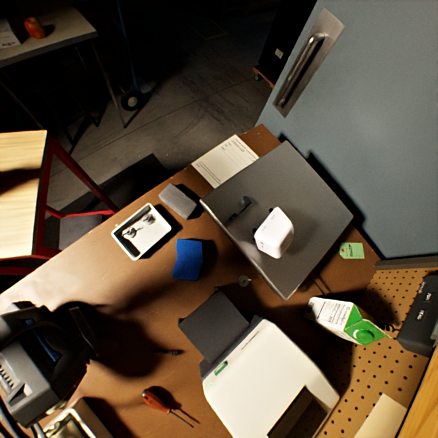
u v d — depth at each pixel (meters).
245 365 0.318
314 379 0.299
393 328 0.364
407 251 0.593
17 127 1.352
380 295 0.498
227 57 2.090
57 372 0.264
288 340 0.335
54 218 1.233
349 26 0.416
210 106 1.800
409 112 0.415
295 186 0.527
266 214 0.483
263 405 0.282
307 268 0.465
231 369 0.318
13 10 0.779
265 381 0.302
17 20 0.776
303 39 0.518
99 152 1.439
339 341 0.474
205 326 0.392
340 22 0.425
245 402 0.287
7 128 1.333
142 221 0.466
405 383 0.292
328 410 0.303
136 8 2.007
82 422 0.310
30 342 0.279
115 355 0.389
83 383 0.360
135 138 1.538
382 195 0.578
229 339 0.394
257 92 2.002
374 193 0.598
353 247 0.596
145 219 0.475
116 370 0.380
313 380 0.299
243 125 1.811
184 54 1.962
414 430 0.102
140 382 0.383
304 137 0.719
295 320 0.493
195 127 1.689
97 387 0.363
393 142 0.478
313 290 0.528
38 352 0.273
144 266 0.457
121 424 0.352
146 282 0.447
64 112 1.474
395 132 0.462
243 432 0.264
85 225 1.040
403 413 0.261
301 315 0.500
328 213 0.526
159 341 0.416
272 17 2.631
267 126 0.848
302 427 0.281
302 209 0.510
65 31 0.812
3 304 0.366
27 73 1.023
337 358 0.435
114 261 0.445
